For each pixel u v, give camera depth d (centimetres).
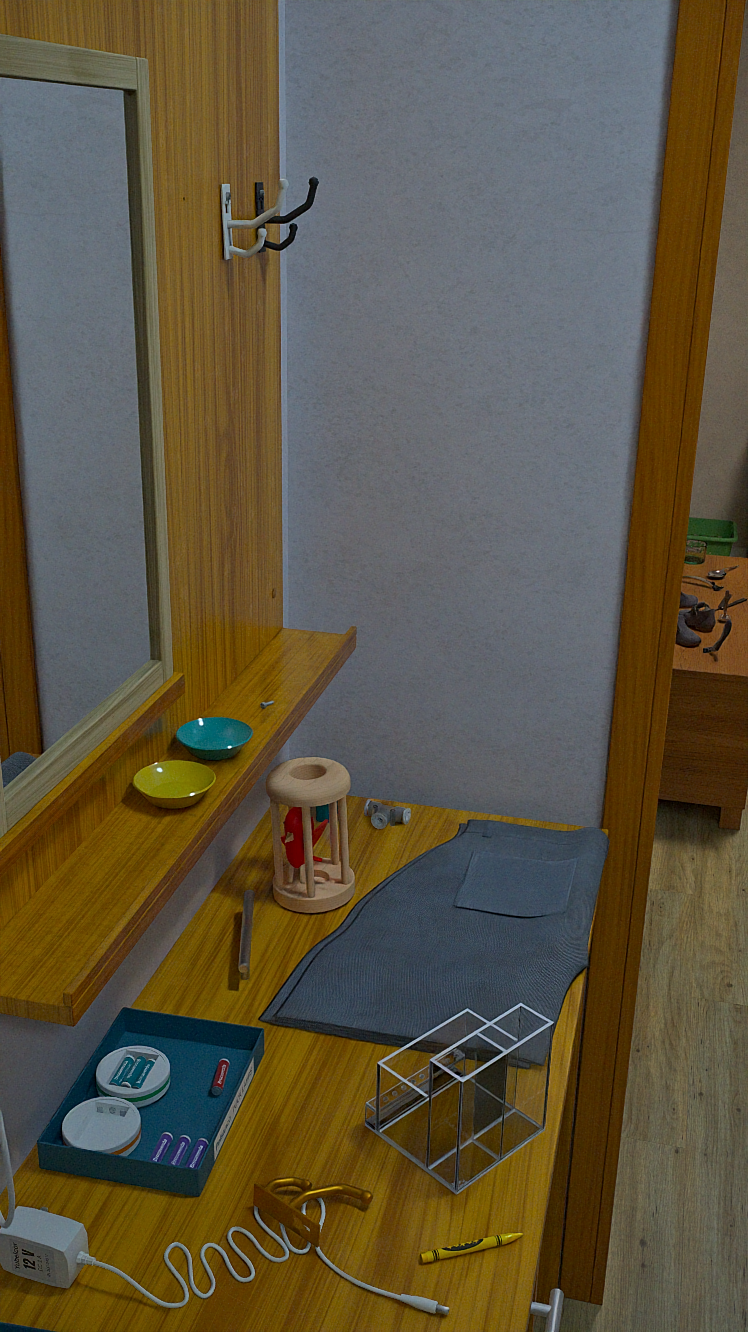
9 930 104.3
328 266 161.4
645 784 174.0
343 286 161.8
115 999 133.6
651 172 148.6
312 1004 136.6
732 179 532.4
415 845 170.5
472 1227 110.1
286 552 175.5
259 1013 136.9
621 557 165.2
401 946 146.9
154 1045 131.4
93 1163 114.0
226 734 138.1
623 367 156.9
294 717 144.6
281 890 155.9
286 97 155.6
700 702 343.2
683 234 149.0
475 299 158.4
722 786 349.9
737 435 567.3
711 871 333.9
